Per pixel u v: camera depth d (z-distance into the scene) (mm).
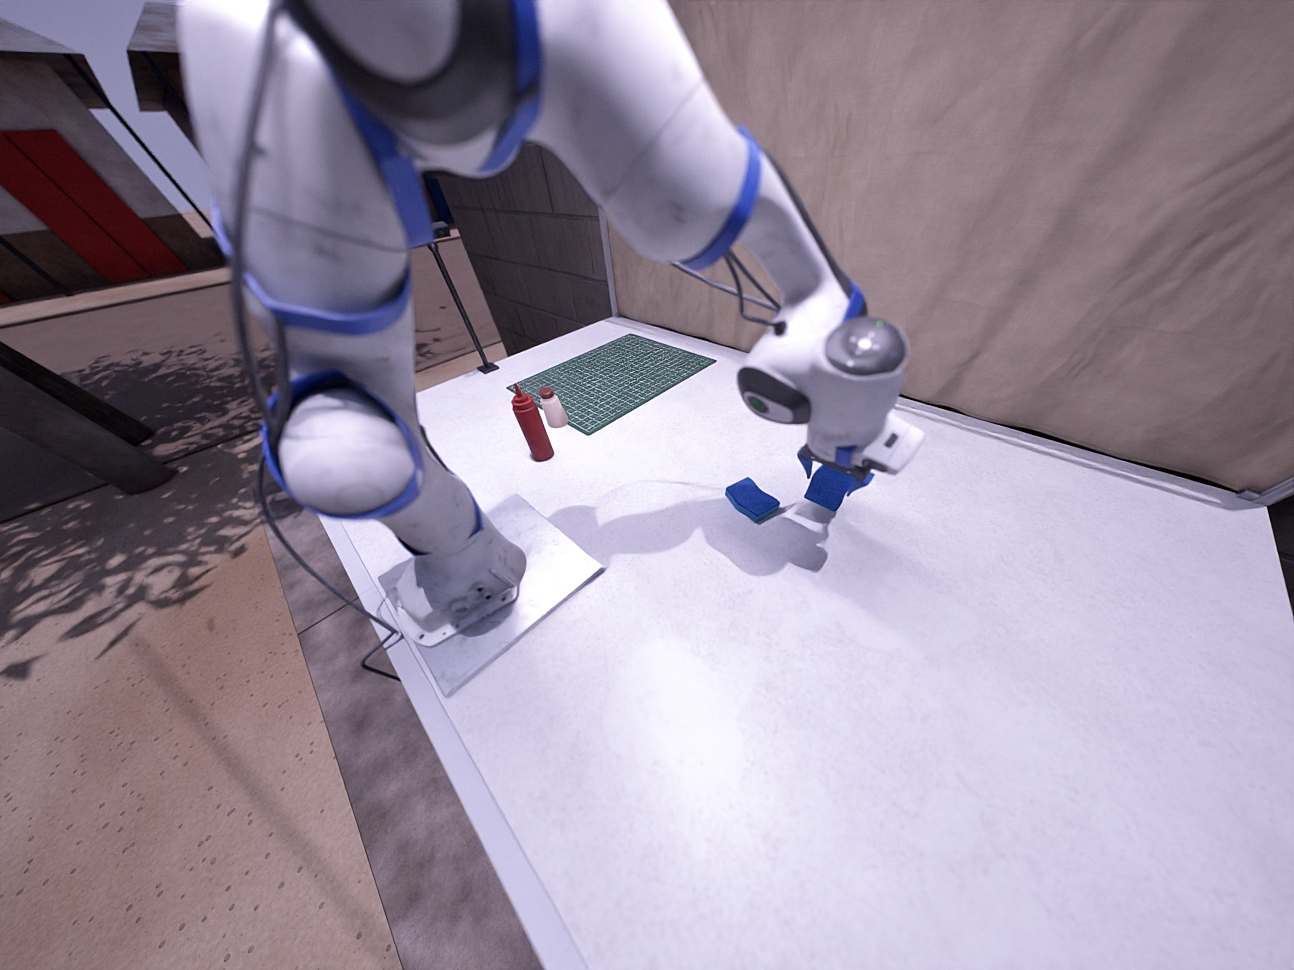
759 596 575
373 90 173
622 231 294
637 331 1410
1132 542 605
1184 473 727
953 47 593
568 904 353
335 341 276
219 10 180
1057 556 594
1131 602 533
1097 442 764
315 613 1508
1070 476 721
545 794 414
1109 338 670
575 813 400
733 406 980
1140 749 411
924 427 864
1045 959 314
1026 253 672
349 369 337
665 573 615
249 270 241
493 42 174
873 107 691
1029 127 588
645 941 333
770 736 441
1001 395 819
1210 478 690
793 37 709
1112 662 477
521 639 547
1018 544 615
